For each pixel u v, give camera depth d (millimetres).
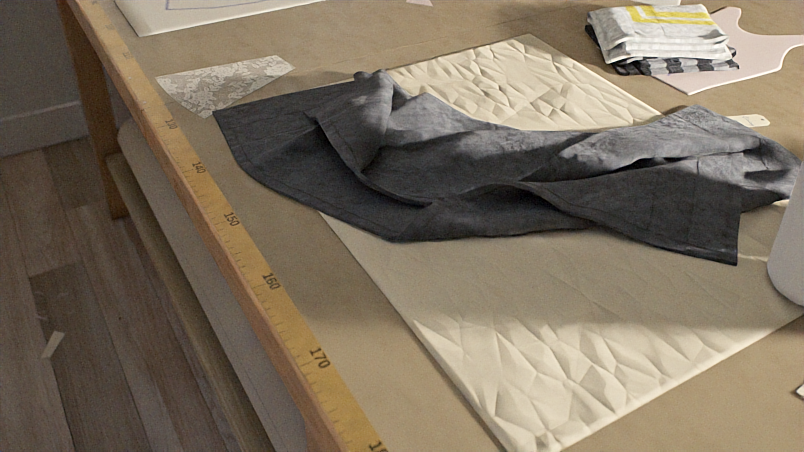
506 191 736
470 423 547
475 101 922
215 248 725
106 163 2145
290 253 692
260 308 636
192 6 1136
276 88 940
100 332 1898
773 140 828
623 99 934
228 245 698
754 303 650
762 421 553
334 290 654
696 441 538
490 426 543
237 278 674
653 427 547
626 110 912
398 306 638
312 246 700
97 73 2023
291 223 727
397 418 549
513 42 1059
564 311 638
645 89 959
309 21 1104
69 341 1872
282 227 722
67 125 2571
